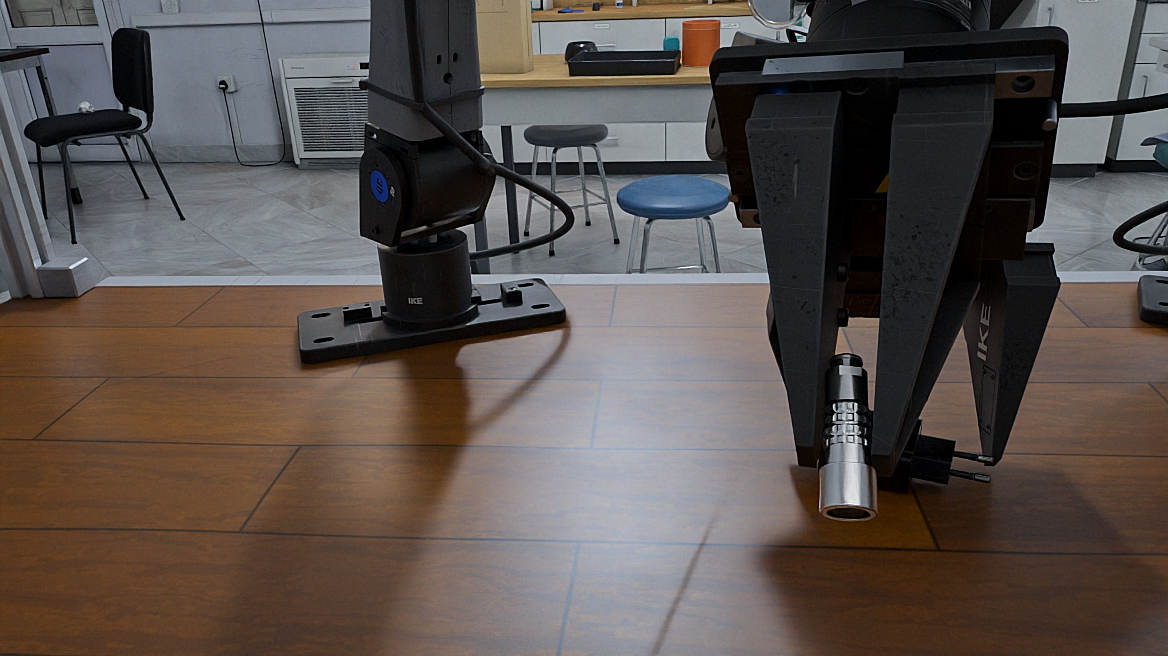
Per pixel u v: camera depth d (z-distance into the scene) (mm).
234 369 608
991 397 454
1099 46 3934
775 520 431
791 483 459
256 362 616
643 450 493
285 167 5063
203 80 5076
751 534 422
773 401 538
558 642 362
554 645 361
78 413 558
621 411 534
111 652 367
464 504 453
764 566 400
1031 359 442
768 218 254
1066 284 689
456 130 572
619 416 529
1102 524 418
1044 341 599
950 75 246
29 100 5236
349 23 4846
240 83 5057
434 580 400
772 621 368
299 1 4830
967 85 247
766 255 254
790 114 259
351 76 4743
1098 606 369
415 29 509
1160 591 376
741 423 516
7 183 707
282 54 4960
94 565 419
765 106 265
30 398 580
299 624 378
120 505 464
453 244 629
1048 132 267
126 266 3582
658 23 4234
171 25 4970
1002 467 465
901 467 438
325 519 446
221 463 498
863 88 259
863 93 259
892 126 241
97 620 385
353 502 458
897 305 240
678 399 545
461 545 422
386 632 371
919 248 238
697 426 515
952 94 246
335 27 4864
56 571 416
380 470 485
